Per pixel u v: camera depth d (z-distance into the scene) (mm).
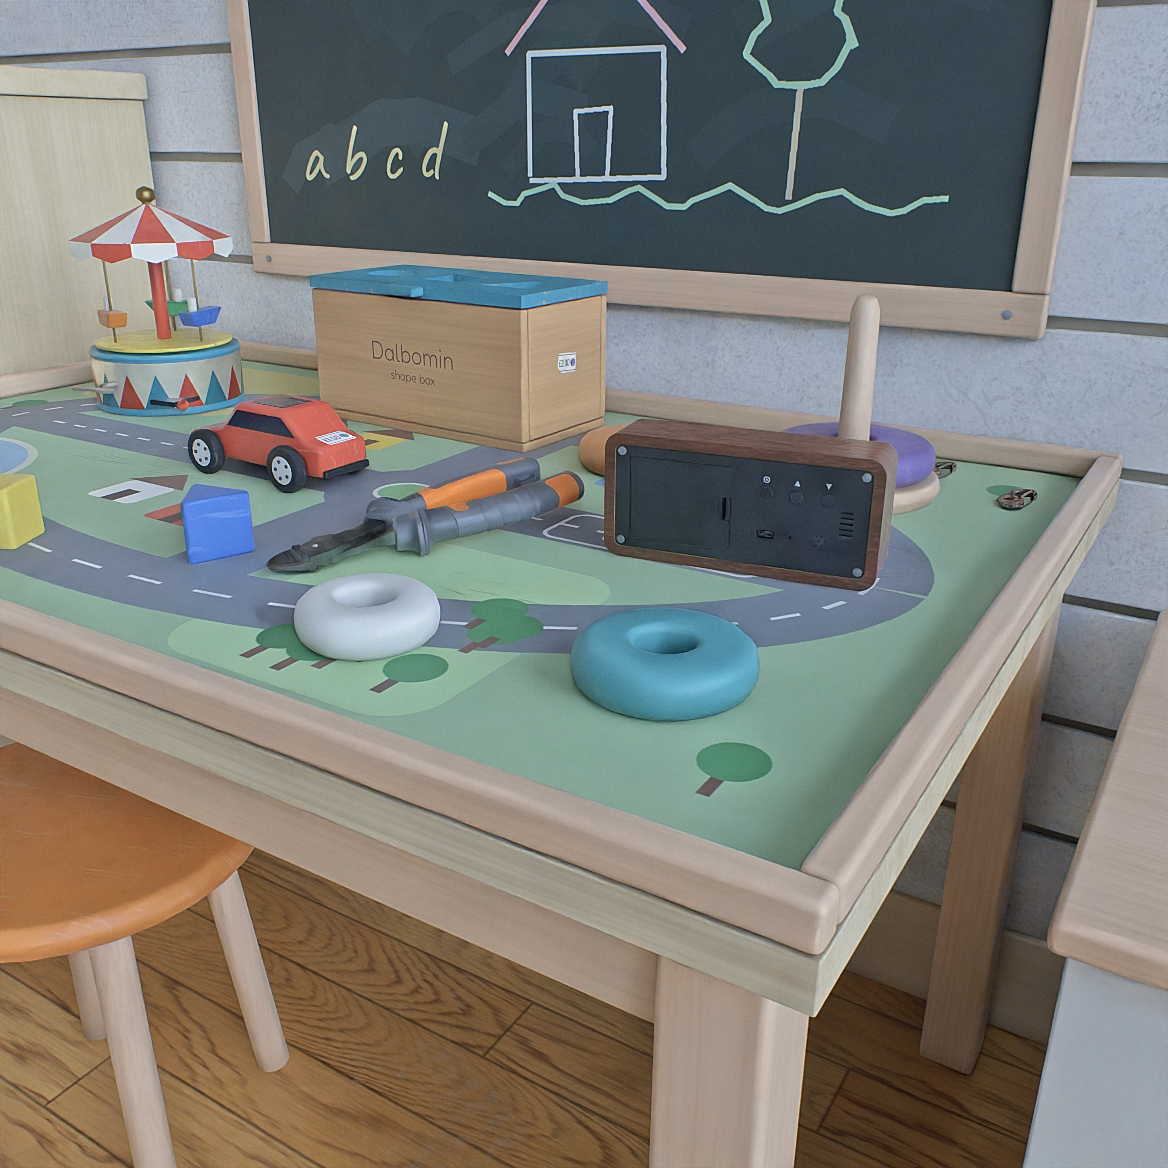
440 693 469
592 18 871
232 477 769
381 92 998
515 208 962
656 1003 385
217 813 508
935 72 755
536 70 910
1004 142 746
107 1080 914
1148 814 528
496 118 944
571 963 414
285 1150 852
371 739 395
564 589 578
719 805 390
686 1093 389
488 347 816
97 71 1105
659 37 848
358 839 459
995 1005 964
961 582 589
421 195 1010
